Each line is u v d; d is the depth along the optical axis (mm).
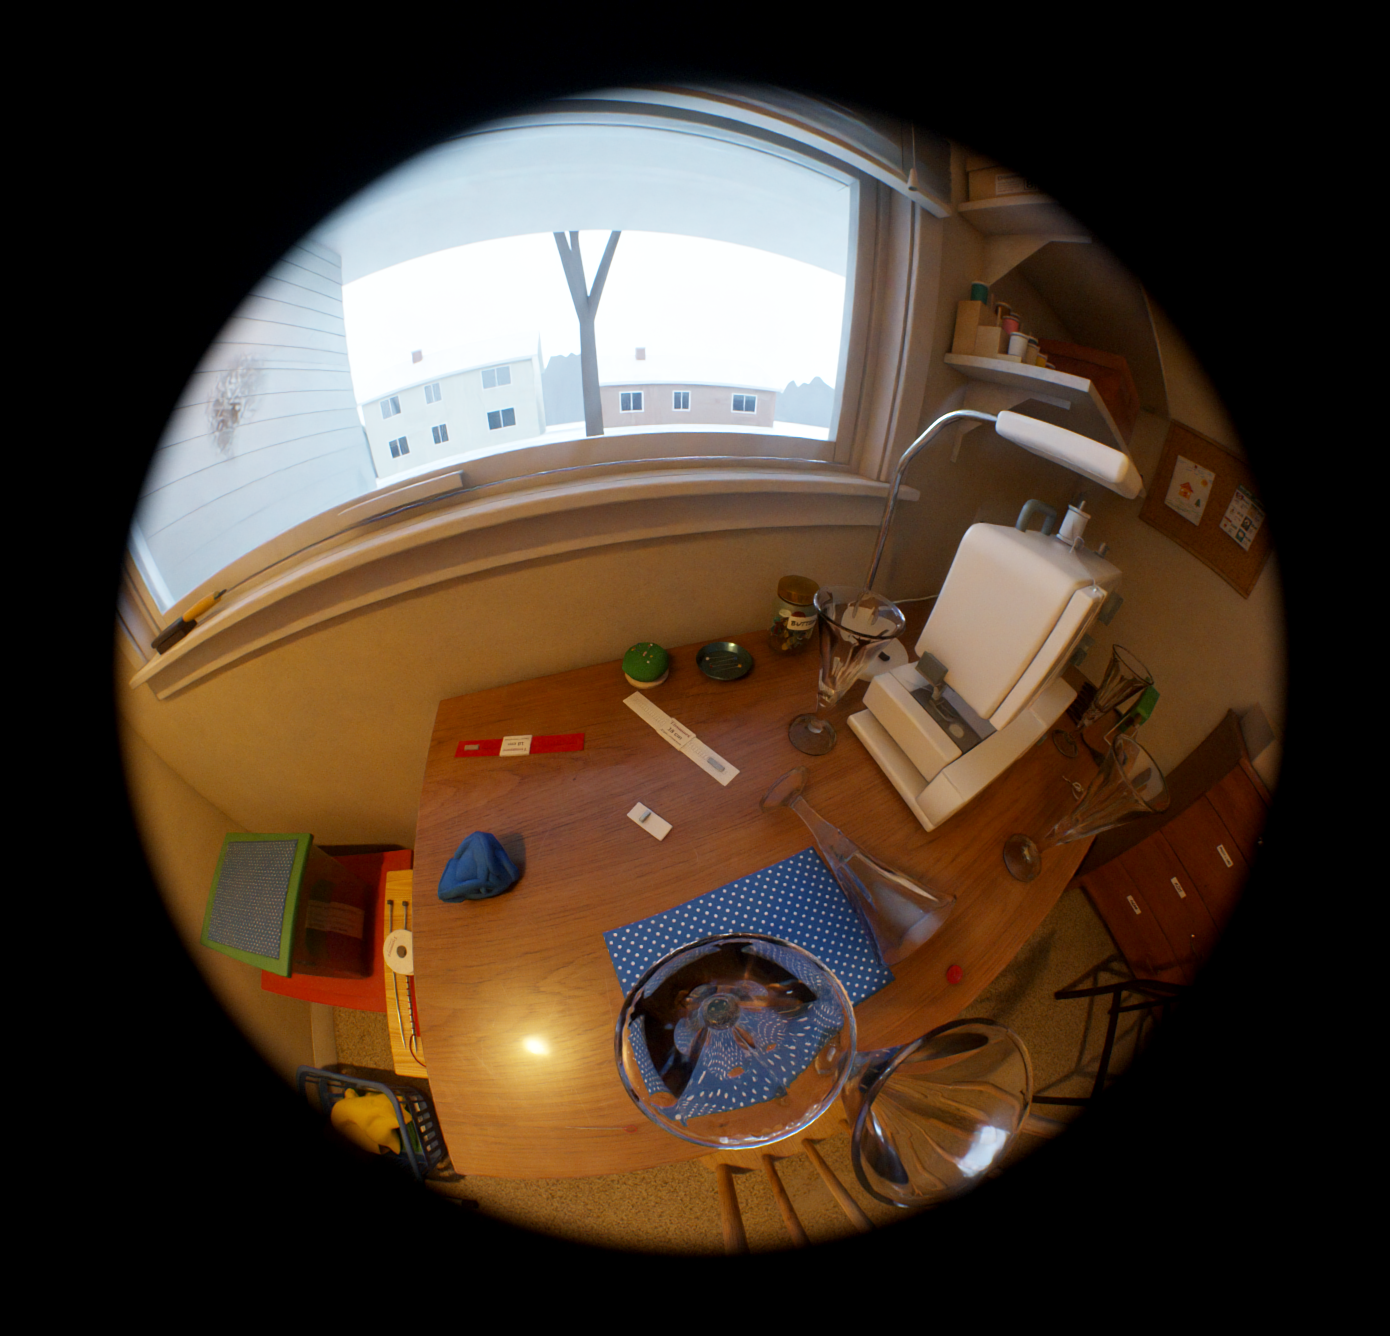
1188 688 439
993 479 542
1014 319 223
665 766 378
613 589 452
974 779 266
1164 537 449
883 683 365
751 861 299
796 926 250
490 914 238
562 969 212
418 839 278
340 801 483
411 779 528
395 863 563
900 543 579
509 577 384
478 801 325
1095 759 344
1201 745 369
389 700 411
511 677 480
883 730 392
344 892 416
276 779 371
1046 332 292
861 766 379
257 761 327
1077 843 258
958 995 175
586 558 409
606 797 346
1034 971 531
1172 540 422
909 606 670
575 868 285
